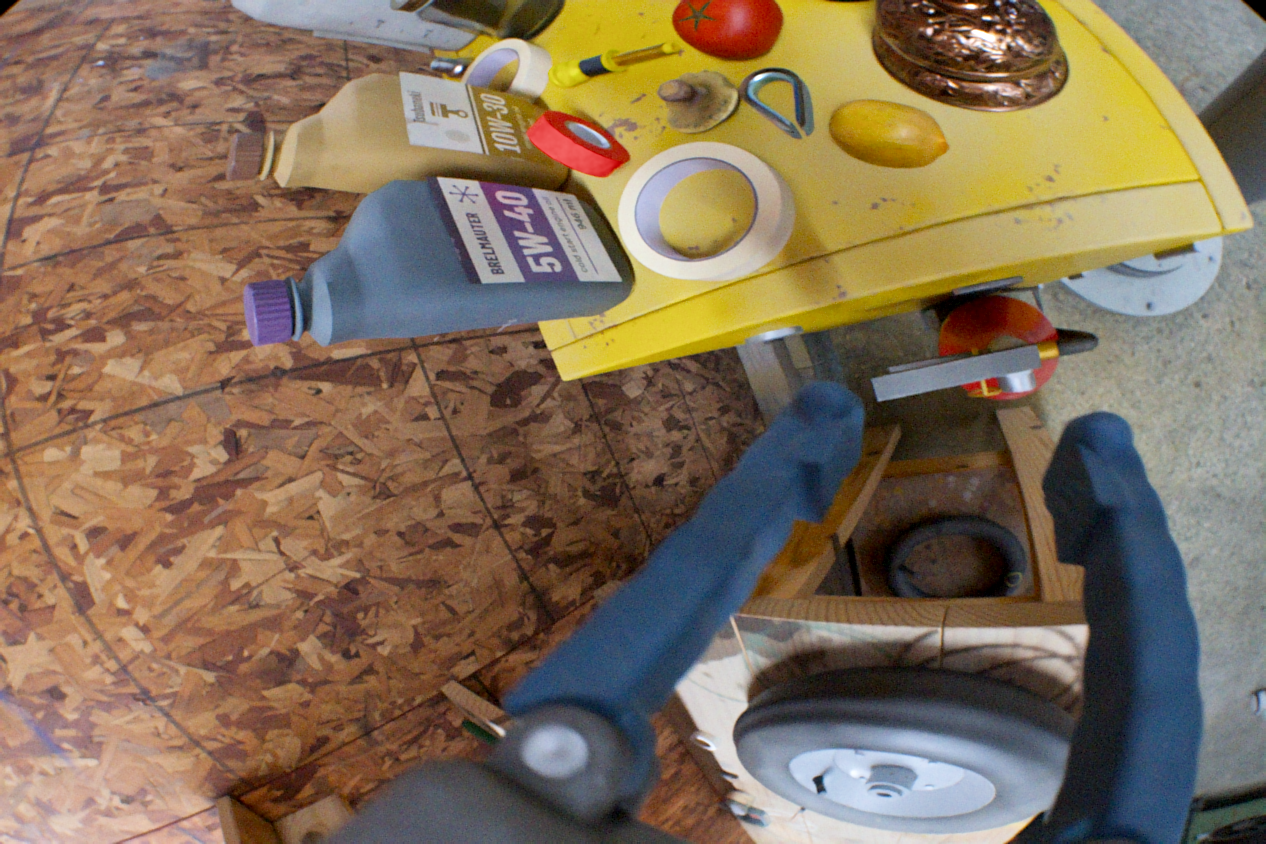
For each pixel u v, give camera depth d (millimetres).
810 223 208
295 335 156
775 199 192
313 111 313
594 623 70
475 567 428
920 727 212
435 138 187
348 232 162
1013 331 280
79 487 174
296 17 127
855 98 152
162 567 217
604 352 336
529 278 214
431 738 336
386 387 392
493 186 209
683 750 593
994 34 61
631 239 253
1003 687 212
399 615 358
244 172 134
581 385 578
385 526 370
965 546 717
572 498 537
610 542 568
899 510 786
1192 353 471
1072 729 164
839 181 186
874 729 232
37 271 128
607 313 319
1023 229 141
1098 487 62
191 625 220
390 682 330
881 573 855
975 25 62
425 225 177
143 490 218
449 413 439
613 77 220
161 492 229
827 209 199
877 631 303
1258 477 379
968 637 253
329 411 349
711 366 821
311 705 269
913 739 210
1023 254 148
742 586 82
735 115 196
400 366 405
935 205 164
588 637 67
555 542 506
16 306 118
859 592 1031
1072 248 129
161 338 235
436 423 427
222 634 237
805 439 104
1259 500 378
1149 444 612
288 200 314
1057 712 178
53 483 155
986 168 136
